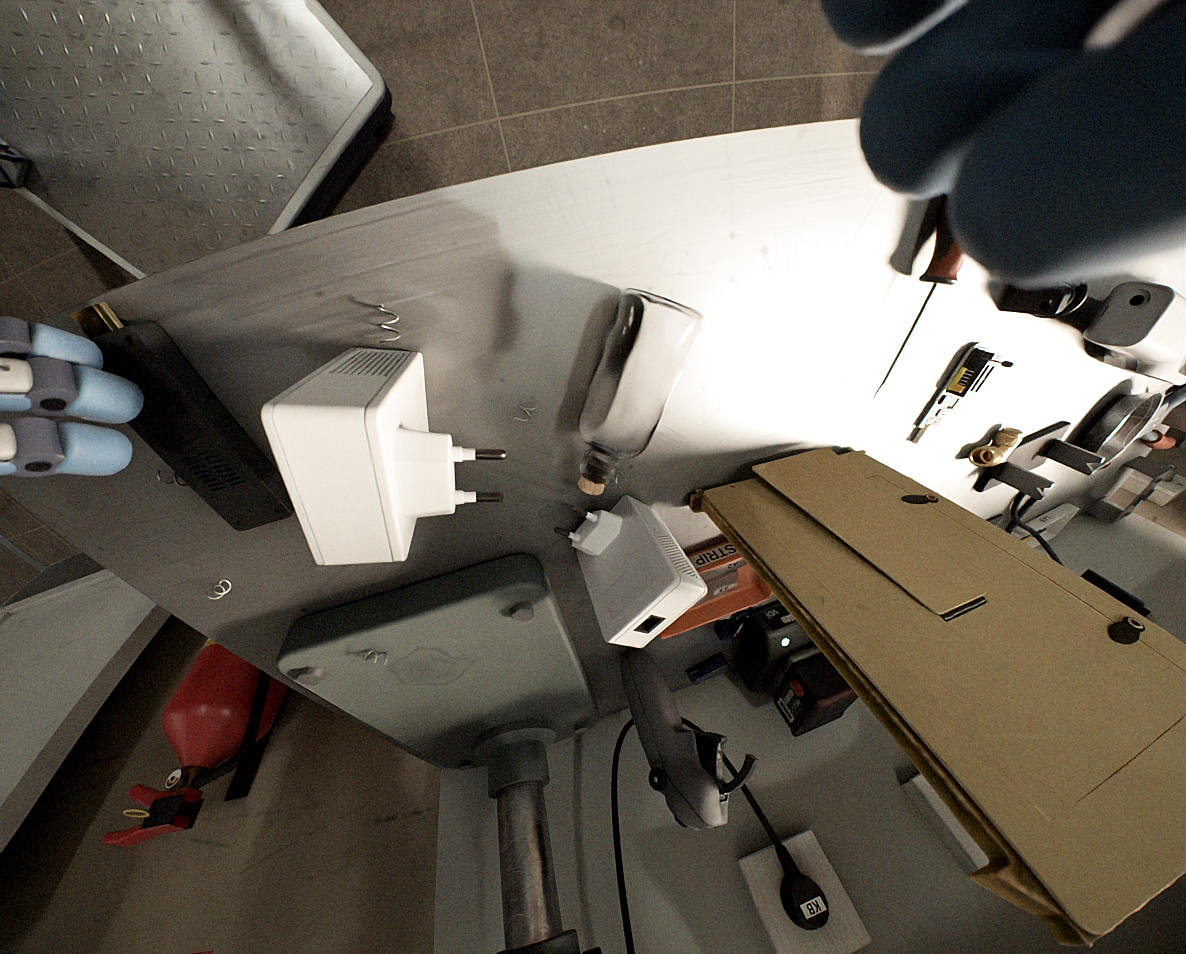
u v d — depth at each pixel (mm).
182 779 385
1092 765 87
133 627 592
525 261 135
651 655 370
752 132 126
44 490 134
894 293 183
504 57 625
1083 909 65
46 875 375
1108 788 82
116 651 546
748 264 156
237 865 383
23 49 351
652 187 130
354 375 106
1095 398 310
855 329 191
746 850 318
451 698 264
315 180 546
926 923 247
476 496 121
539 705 309
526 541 225
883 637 134
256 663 232
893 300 185
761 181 137
